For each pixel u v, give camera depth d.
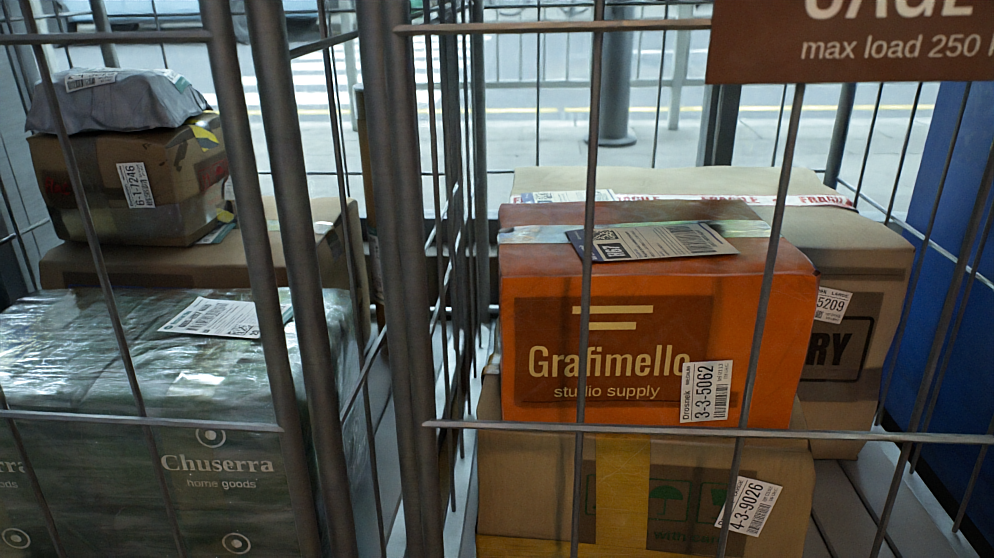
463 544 0.749
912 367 1.045
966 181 0.918
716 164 1.191
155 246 0.900
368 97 0.400
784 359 0.540
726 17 0.340
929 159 1.007
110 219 0.874
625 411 0.568
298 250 0.431
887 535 0.746
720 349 0.538
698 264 0.526
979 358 0.885
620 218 0.629
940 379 0.777
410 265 0.418
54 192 0.875
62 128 0.397
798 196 0.897
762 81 0.352
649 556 0.618
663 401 0.563
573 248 0.563
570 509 0.608
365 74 0.395
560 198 0.908
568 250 0.559
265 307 0.426
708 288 0.517
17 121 1.183
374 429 0.947
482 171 1.109
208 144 0.906
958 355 0.930
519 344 0.543
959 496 0.922
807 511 0.577
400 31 0.359
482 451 0.596
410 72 0.373
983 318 0.878
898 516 0.769
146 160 0.836
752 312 0.523
